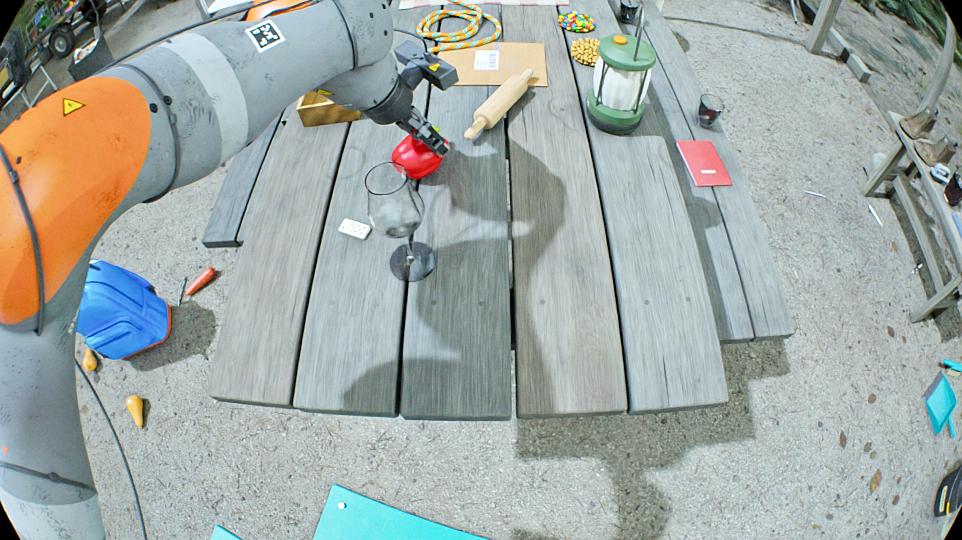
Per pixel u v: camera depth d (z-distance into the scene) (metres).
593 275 0.648
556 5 1.046
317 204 0.734
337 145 0.803
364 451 1.237
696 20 2.371
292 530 1.112
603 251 0.668
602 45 0.673
